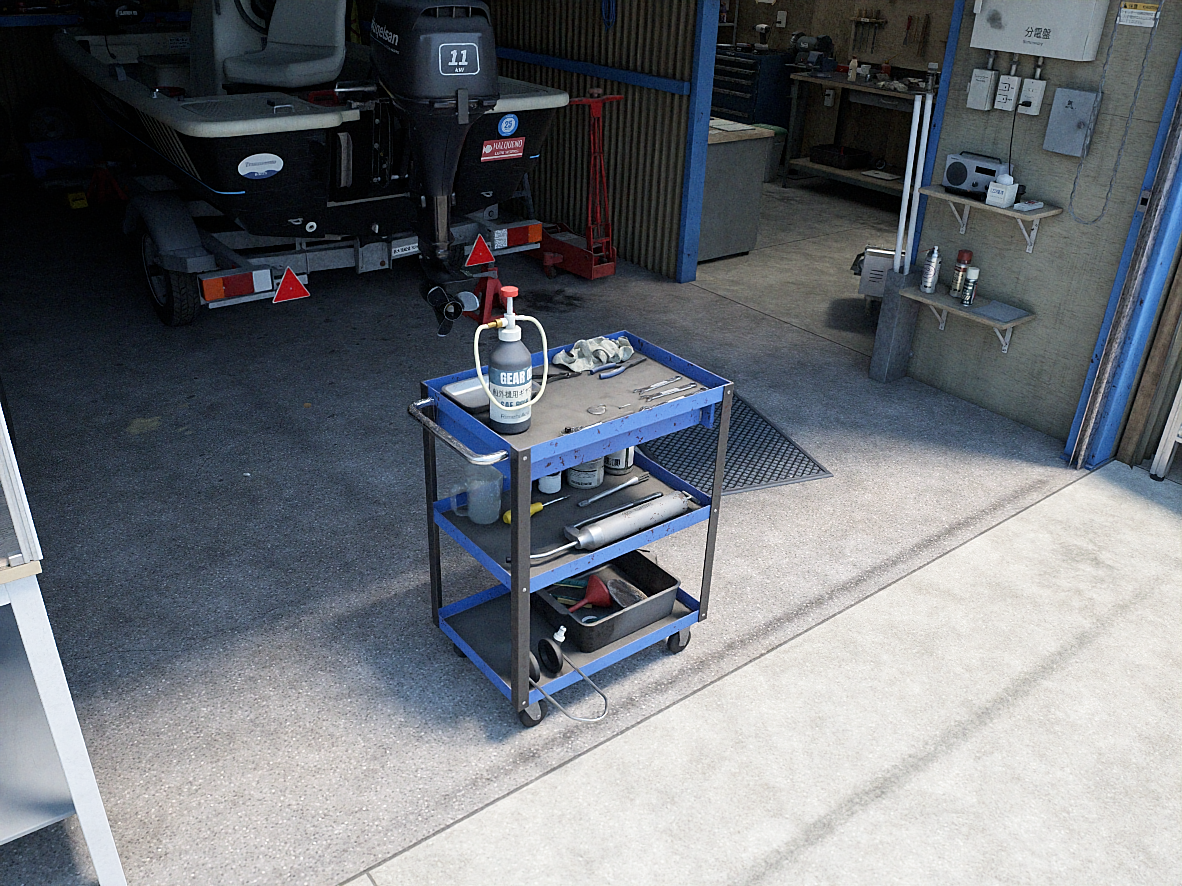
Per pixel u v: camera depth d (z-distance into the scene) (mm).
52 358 4178
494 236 4473
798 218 6742
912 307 4150
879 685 2520
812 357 4494
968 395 4109
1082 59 3289
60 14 6656
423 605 2750
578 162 5833
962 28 3698
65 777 1730
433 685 2461
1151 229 3174
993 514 3304
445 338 4537
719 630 2699
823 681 2526
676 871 1994
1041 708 2461
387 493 3284
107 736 2261
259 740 2271
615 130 5502
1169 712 2460
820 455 3640
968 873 2010
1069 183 3530
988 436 3833
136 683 2423
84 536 2988
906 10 6971
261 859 1980
